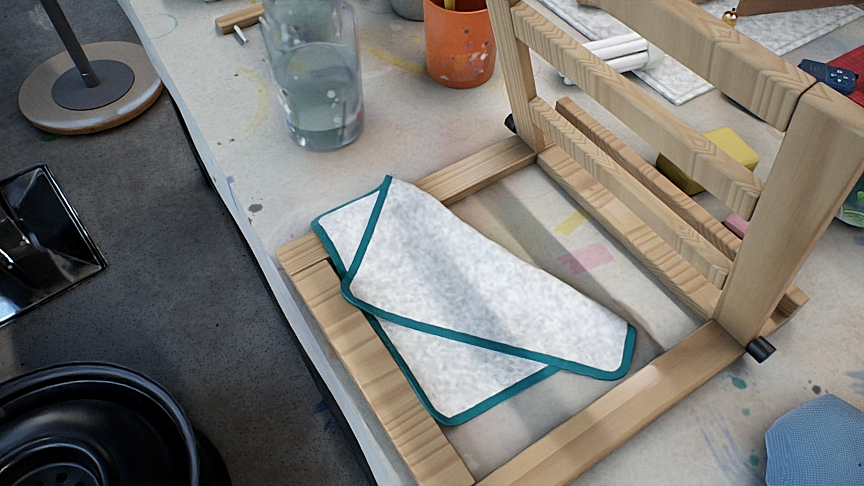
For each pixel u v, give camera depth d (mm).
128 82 1857
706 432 463
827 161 274
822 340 510
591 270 553
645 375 476
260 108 685
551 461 436
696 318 523
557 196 606
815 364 497
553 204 600
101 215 1579
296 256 544
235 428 1240
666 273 534
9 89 1883
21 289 1425
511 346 502
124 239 1532
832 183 281
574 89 706
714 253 445
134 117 1784
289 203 600
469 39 649
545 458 437
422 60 738
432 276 544
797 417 441
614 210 577
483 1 694
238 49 751
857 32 774
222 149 646
